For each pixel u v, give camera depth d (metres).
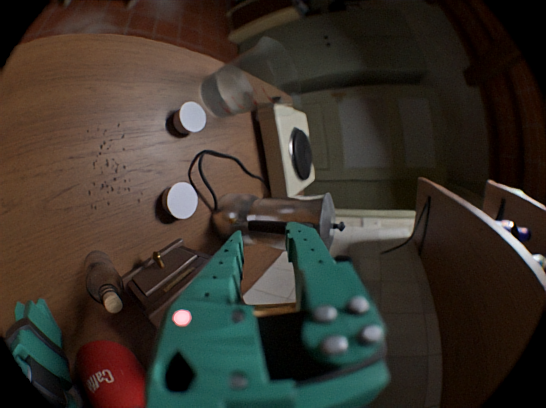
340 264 0.055
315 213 0.215
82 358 0.054
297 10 0.952
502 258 0.052
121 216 0.164
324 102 1.539
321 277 0.051
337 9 1.040
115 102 0.136
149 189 0.199
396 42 0.758
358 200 1.684
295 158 0.435
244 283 0.378
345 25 0.913
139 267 0.172
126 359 0.099
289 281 0.404
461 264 0.144
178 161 0.237
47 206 0.076
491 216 0.221
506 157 0.443
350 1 0.935
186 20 0.872
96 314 0.110
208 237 0.292
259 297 0.360
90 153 0.122
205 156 0.283
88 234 0.123
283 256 0.523
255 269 0.417
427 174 1.189
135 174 0.179
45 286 0.057
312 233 0.096
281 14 1.025
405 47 0.735
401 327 0.190
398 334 0.180
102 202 0.141
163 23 0.706
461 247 0.154
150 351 0.160
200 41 1.092
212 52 1.251
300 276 0.063
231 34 1.332
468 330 0.066
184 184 0.222
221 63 0.286
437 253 0.246
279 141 0.393
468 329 0.068
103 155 0.138
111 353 0.090
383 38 0.804
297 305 0.069
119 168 0.159
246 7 1.112
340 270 0.052
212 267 0.073
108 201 0.148
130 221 0.174
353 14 0.808
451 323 0.114
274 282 0.408
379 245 0.472
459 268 0.147
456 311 0.115
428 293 0.230
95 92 0.107
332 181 1.774
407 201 1.403
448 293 0.160
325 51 1.131
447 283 0.174
